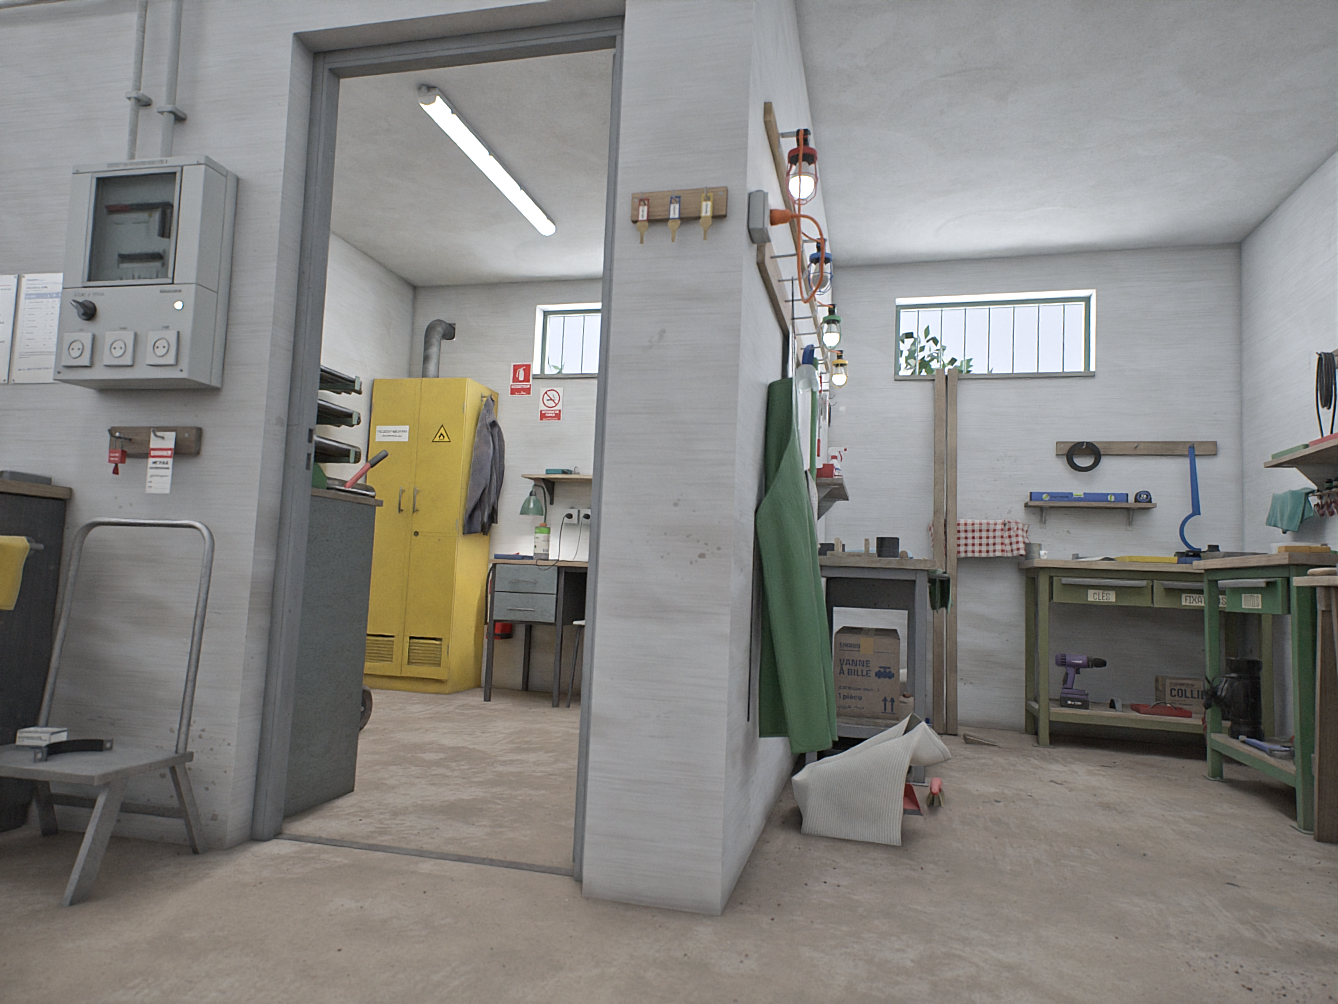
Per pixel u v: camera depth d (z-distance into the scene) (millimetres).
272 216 2176
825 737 2055
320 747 2438
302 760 2365
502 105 3310
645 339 1899
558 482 5090
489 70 3089
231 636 2092
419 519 4827
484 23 2133
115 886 1794
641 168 1940
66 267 2179
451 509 4784
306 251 2238
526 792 2660
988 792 2947
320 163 2252
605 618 1862
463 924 1652
